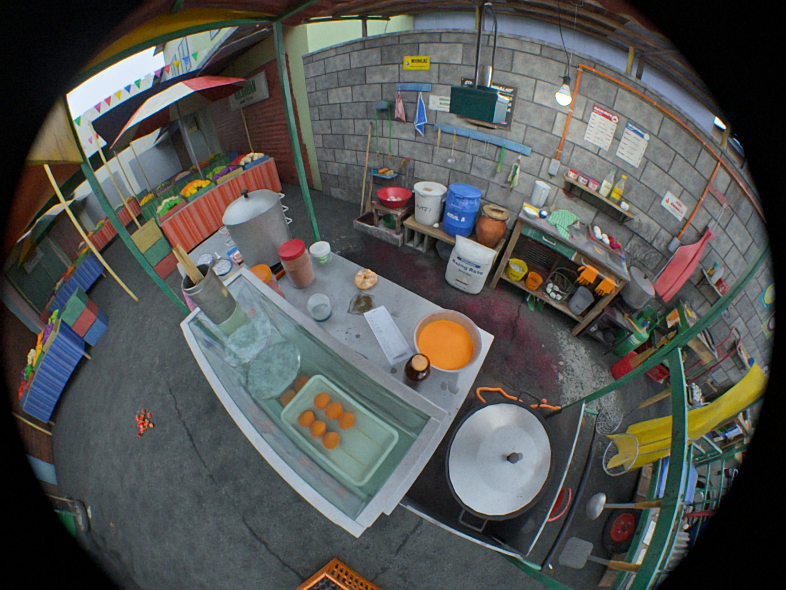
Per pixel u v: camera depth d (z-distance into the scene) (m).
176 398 1.291
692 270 0.655
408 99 1.514
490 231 1.683
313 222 0.863
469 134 1.476
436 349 0.629
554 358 1.514
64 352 0.861
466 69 1.059
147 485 0.760
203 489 0.902
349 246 2.356
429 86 1.312
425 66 1.185
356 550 0.799
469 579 0.623
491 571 0.635
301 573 0.657
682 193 0.525
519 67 0.832
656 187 0.698
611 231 1.207
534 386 1.392
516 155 1.386
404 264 2.168
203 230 2.310
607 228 1.221
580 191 1.219
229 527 0.774
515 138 1.288
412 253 2.269
